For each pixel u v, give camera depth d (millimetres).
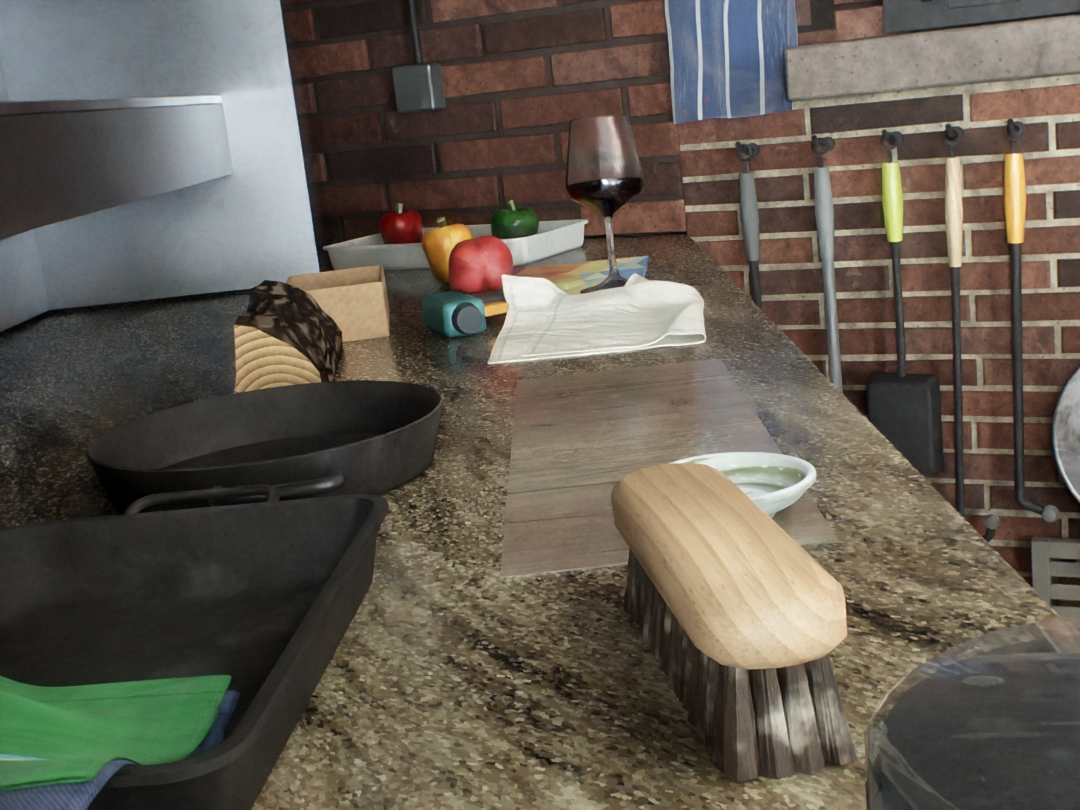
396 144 2408
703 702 534
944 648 591
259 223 2032
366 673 631
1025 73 1740
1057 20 1709
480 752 543
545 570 736
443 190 2380
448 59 2313
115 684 638
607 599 688
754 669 505
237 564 754
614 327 1405
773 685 496
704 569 519
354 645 665
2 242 1913
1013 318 1965
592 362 1271
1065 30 1707
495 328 1509
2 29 1967
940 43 1777
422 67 2290
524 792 509
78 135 1378
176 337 1692
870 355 2119
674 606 530
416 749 552
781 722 497
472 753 543
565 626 660
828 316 2082
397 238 2232
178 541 755
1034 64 1733
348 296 1515
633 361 1255
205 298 2036
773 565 516
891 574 681
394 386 1055
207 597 748
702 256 1906
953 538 721
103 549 759
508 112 2287
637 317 1449
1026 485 2060
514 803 502
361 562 691
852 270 2094
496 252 1615
